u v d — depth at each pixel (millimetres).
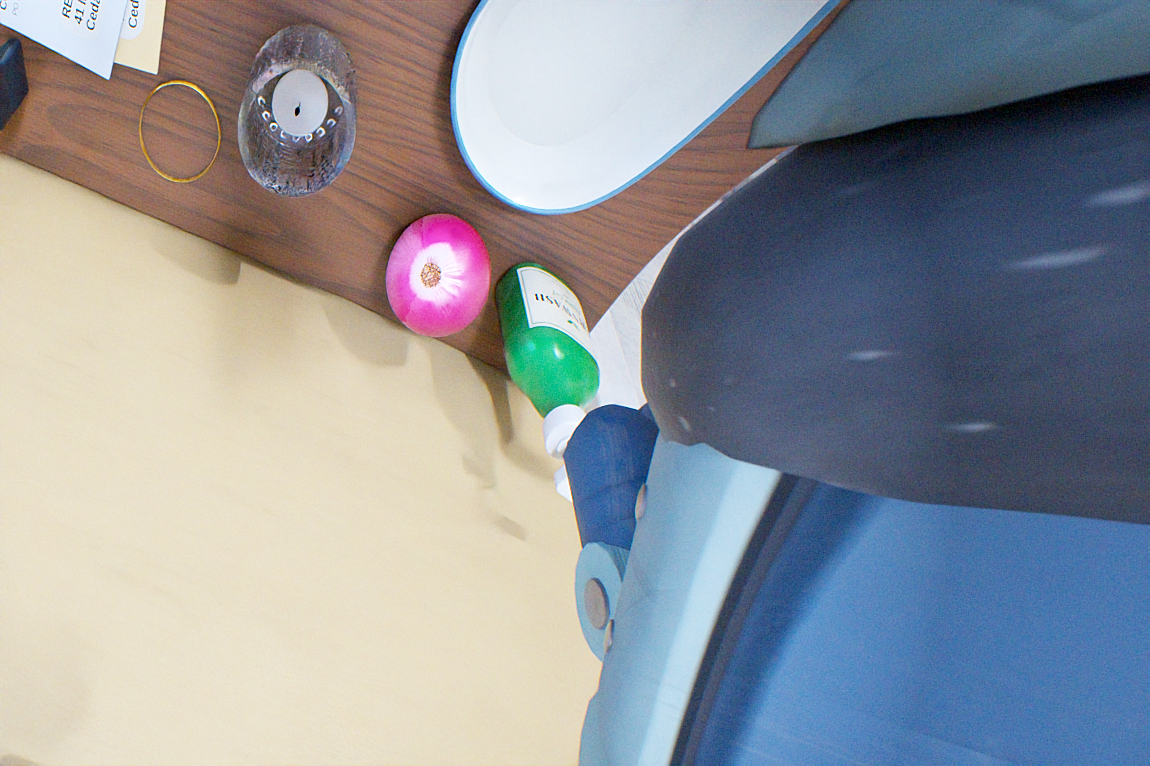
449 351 542
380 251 499
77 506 386
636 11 350
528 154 405
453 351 543
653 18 351
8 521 371
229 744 331
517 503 466
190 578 376
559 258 453
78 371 443
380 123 437
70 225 523
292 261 527
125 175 522
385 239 491
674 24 352
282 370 486
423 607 400
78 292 484
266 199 499
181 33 439
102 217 537
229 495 414
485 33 365
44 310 466
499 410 517
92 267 502
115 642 347
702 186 398
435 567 419
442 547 429
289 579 390
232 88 453
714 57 349
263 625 371
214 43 437
